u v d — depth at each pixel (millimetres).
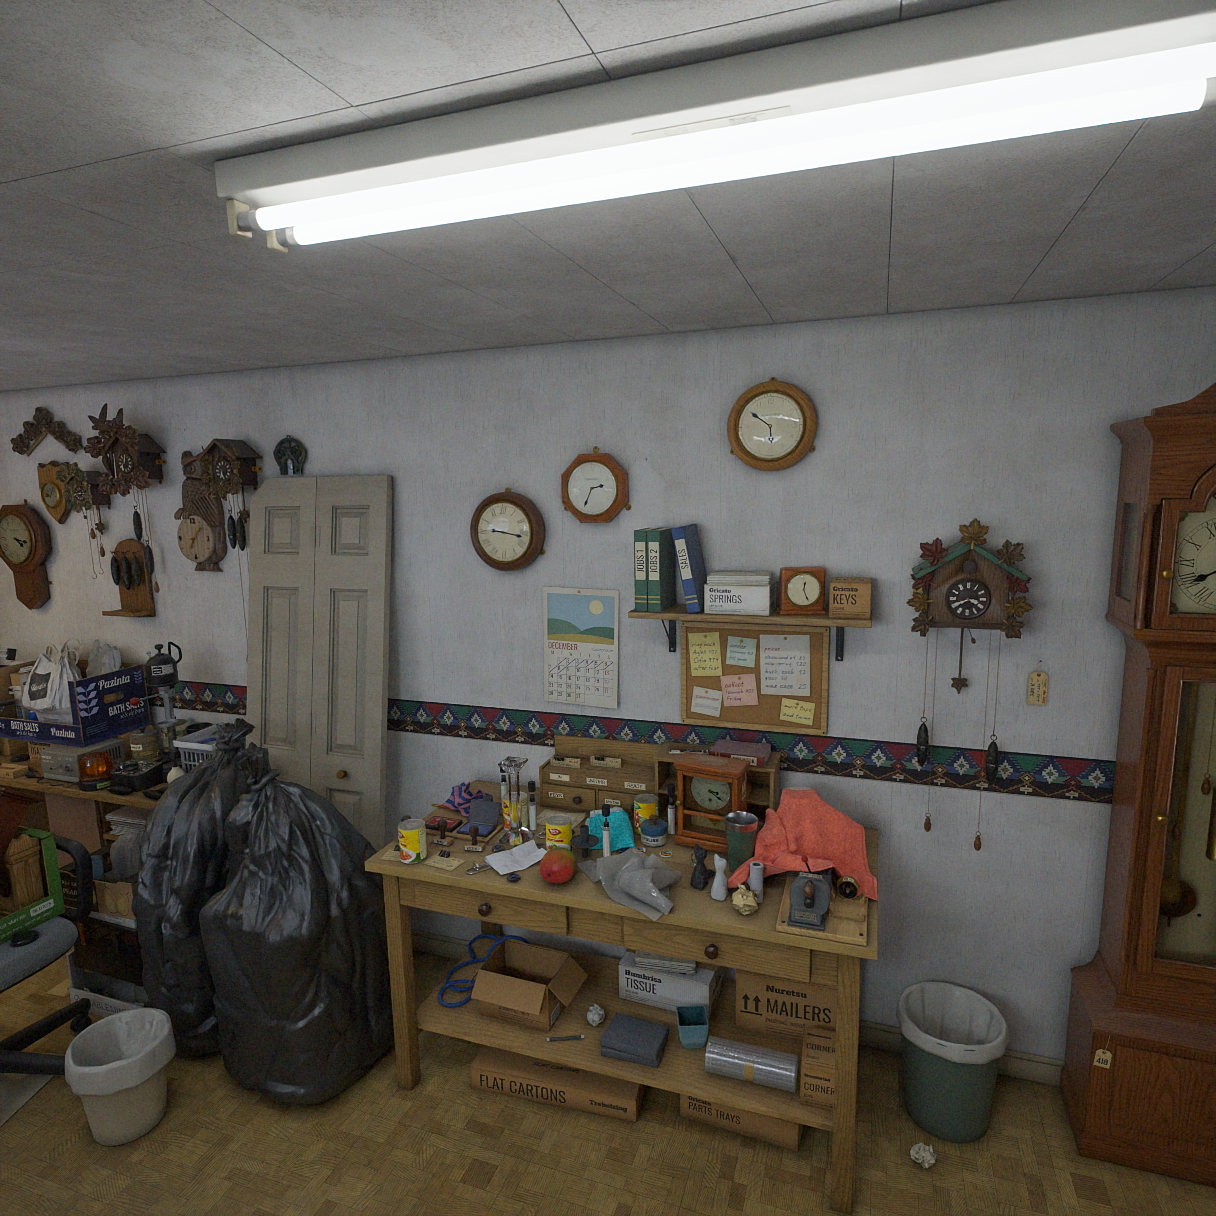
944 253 1553
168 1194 2001
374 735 2730
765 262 1590
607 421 2438
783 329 2219
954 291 1876
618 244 1453
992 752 2122
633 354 2376
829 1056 2030
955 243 1488
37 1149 2147
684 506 2399
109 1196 1999
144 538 3175
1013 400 2055
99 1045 2253
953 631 2197
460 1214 1930
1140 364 1949
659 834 2252
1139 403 1963
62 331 2123
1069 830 2179
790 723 2387
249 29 753
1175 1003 1964
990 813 2242
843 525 2250
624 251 1498
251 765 2256
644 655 2523
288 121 943
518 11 733
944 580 2061
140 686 3234
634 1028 2235
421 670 2824
